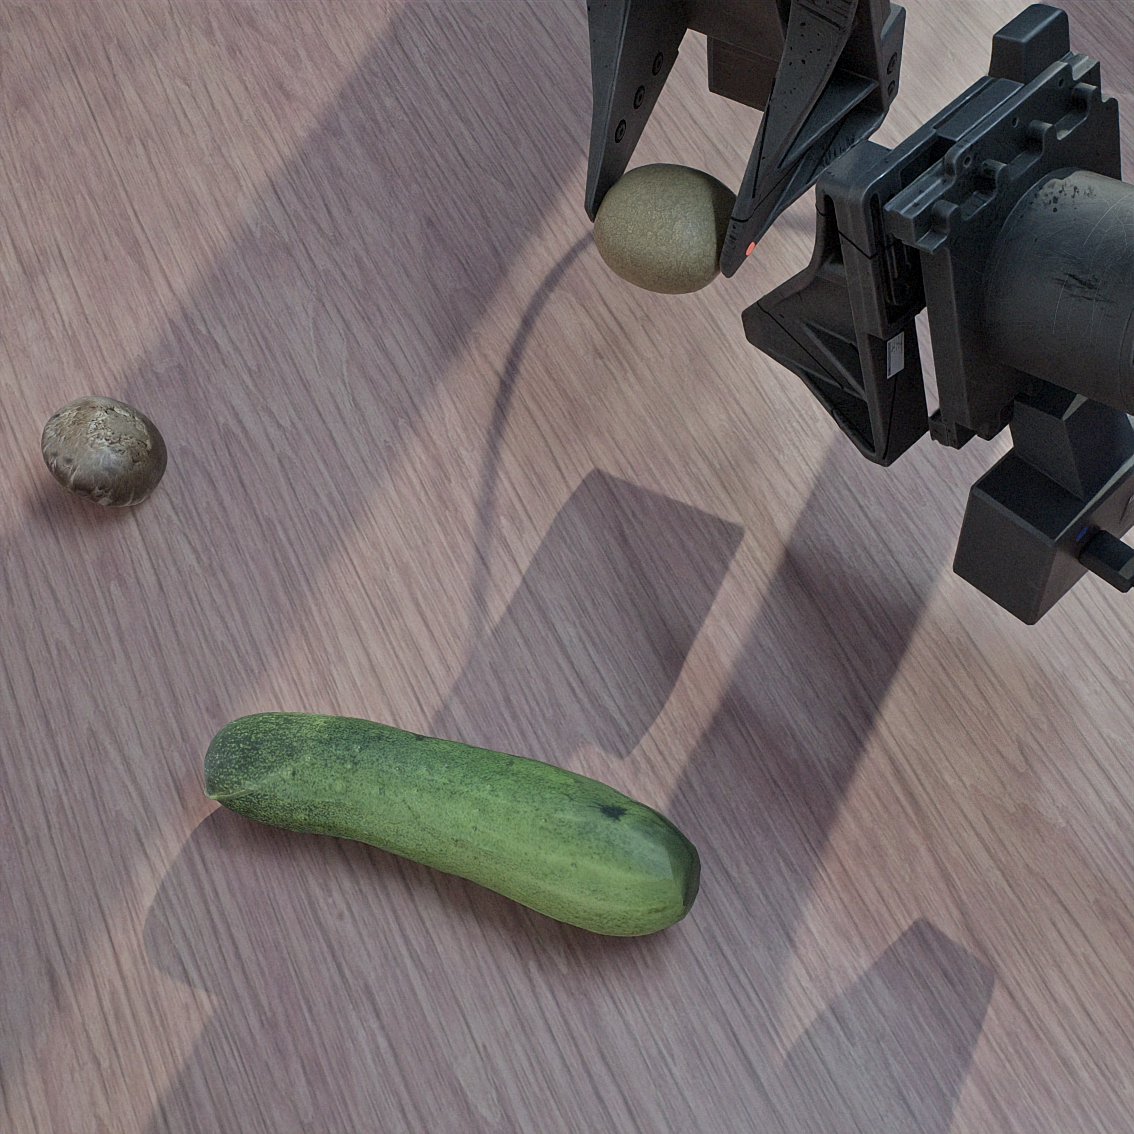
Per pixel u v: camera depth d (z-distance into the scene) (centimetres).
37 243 81.0
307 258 79.9
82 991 60.8
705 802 64.1
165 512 72.2
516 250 79.7
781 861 62.7
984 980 60.0
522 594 69.4
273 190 82.4
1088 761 64.5
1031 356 51.1
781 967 60.5
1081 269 49.0
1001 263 50.5
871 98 64.1
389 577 70.0
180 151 84.1
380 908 62.2
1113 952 60.4
